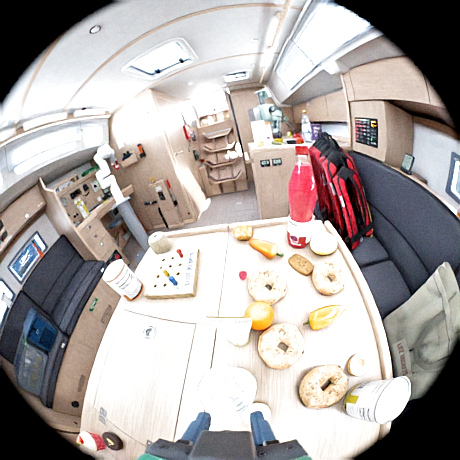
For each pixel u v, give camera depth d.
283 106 1.891
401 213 0.369
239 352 0.230
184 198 1.936
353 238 0.585
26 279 0.471
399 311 0.202
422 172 0.256
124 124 1.266
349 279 0.272
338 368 0.128
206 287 0.379
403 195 0.334
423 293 0.108
